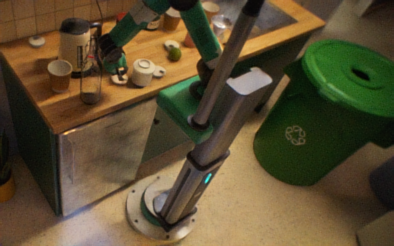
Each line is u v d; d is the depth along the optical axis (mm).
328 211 2376
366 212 2419
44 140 1523
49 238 1964
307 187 2480
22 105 1616
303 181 2402
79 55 1426
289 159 2287
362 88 1876
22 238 1941
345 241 2246
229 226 2187
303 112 2040
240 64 1961
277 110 2301
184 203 1757
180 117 1314
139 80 1502
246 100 1181
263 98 2675
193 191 1666
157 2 1011
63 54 1434
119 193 2216
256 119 2847
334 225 2311
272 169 2447
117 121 1551
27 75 1470
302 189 2461
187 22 1078
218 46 1170
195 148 1471
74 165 1535
